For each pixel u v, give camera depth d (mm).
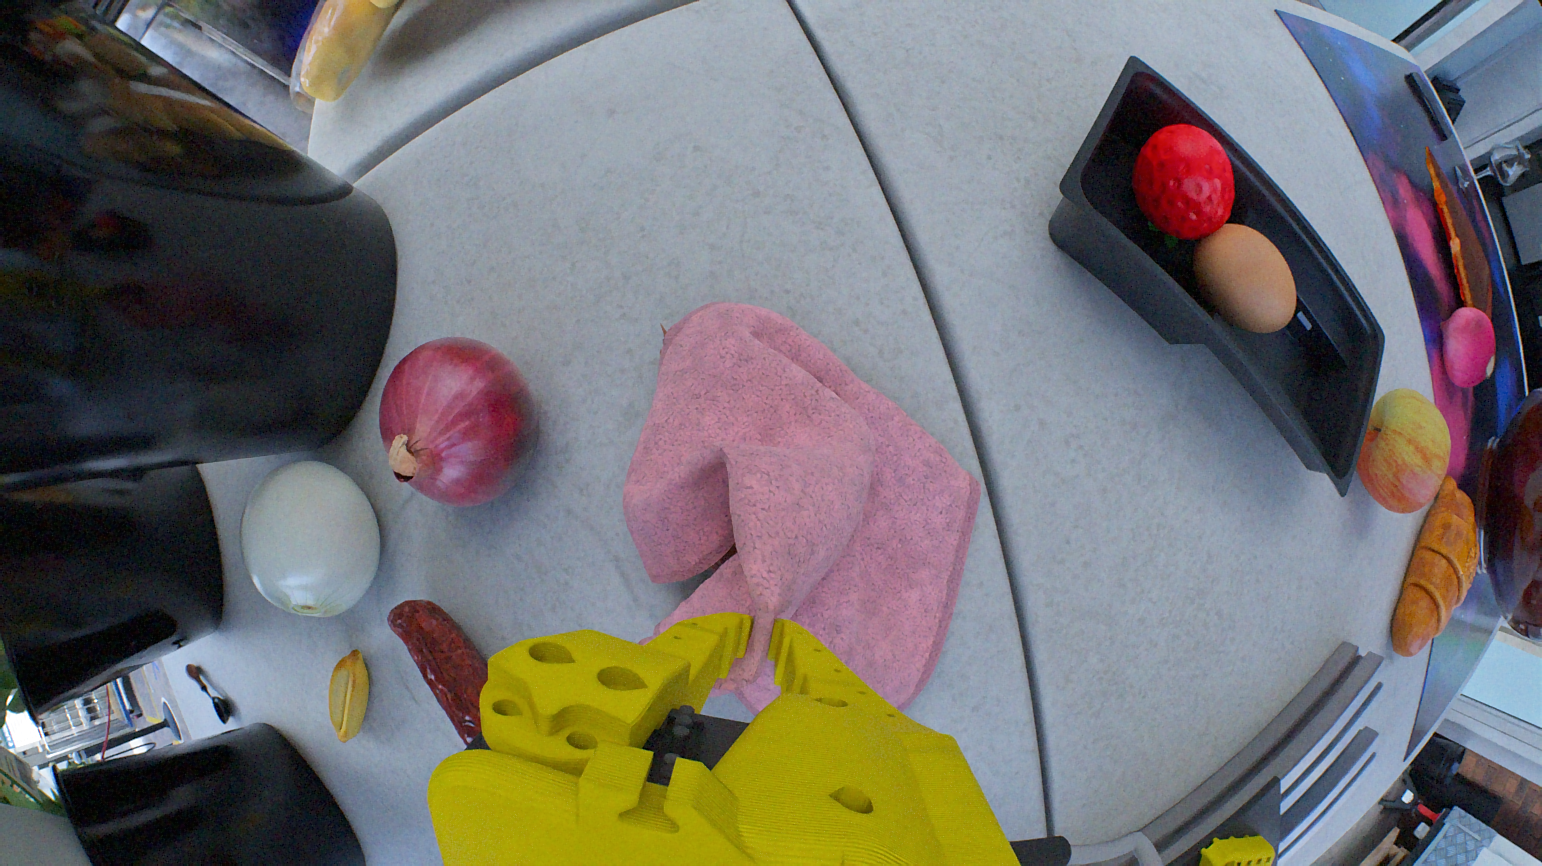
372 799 228
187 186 81
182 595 198
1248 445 176
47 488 83
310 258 155
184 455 123
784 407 173
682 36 206
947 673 192
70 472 60
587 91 211
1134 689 181
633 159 207
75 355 50
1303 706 154
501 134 216
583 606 208
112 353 67
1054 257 188
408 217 222
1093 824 181
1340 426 139
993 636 190
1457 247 116
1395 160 144
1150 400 183
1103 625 184
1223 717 173
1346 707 125
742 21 203
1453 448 139
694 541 161
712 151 204
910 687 183
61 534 90
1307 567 168
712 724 62
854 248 197
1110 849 55
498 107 217
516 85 216
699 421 173
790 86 200
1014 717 188
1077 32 184
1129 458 184
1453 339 120
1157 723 179
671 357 188
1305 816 124
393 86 228
